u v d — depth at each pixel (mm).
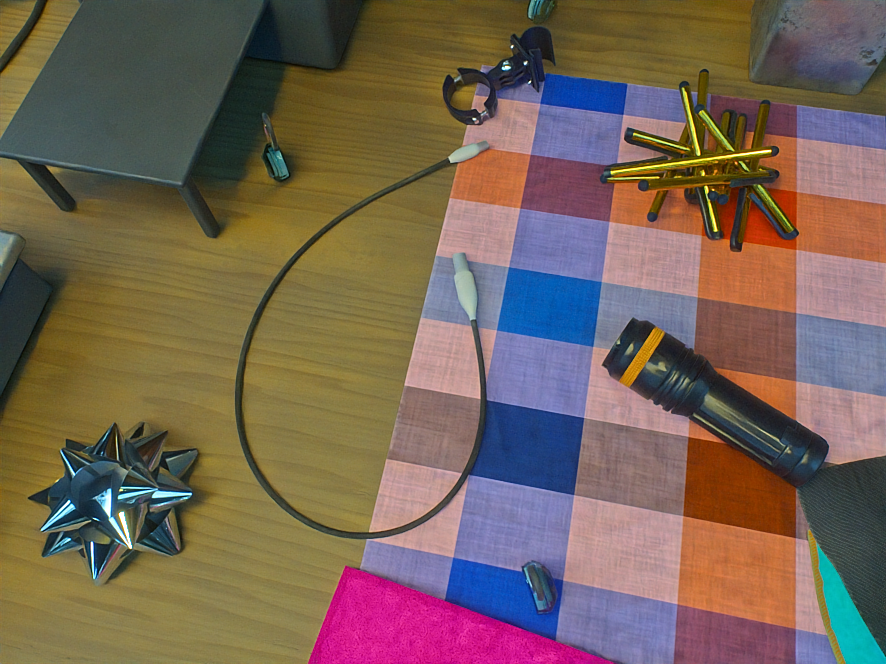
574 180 506
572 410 435
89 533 395
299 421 439
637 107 532
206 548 409
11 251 422
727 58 550
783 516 405
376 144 526
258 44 539
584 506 411
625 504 410
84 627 393
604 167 510
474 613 381
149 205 510
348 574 395
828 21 478
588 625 384
